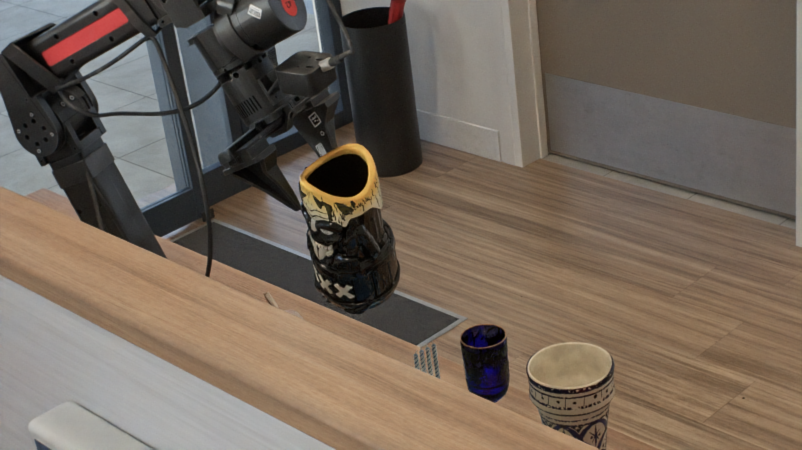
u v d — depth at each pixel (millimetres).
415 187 4391
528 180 4338
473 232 4076
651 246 3876
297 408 994
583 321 3572
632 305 3612
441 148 4631
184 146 4240
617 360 3396
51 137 1561
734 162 3968
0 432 1473
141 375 1180
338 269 1521
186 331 1104
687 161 4088
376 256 1520
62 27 1510
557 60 4300
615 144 4263
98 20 1490
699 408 3183
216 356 1065
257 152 1443
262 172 1484
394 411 972
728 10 3784
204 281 1174
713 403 3193
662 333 3478
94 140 1601
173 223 4282
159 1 1438
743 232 3883
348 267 1517
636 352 3417
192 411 1139
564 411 1437
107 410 1257
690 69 3952
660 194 4148
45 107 1550
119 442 1225
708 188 4071
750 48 3781
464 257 3948
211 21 4274
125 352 1185
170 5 1436
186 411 1147
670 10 3922
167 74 1458
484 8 4277
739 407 3168
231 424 1100
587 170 4351
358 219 1487
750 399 3190
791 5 3639
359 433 954
